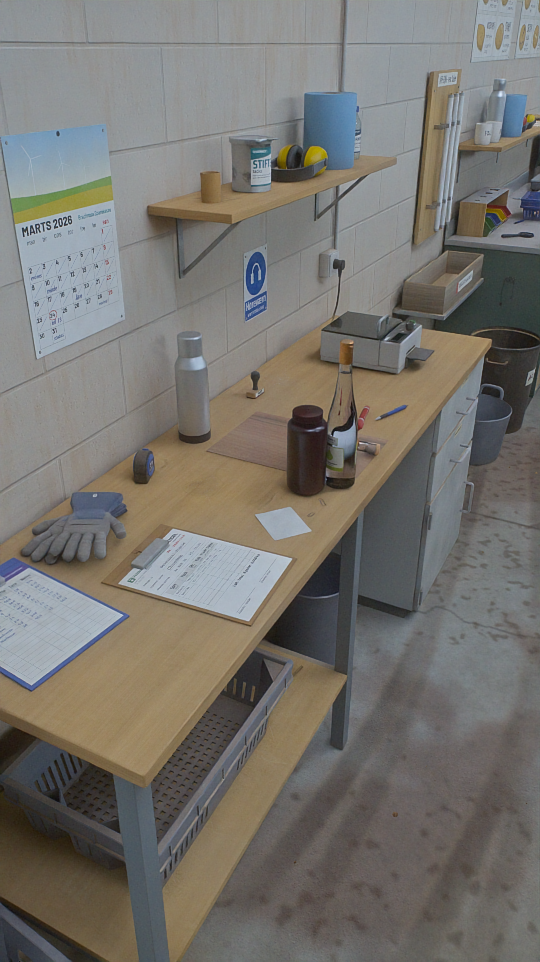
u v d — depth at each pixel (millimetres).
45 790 1705
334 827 2028
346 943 1771
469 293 3865
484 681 2492
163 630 1357
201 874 1598
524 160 5565
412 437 2031
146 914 1295
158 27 1686
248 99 2077
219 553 1555
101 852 1573
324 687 2059
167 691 1229
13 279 1476
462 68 3725
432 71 3286
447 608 2814
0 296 1457
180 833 1512
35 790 1676
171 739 1147
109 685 1241
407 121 3215
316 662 2168
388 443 1997
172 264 1934
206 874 1598
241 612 1393
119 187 1689
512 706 2399
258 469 1873
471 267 3837
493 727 2325
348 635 2033
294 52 2241
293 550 1573
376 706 2396
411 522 2539
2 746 1773
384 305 3503
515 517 3358
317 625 2375
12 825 1699
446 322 4313
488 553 3119
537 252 3921
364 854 1962
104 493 1674
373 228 3149
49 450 1680
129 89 1647
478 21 3768
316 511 1705
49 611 1395
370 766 2198
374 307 3386
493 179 4842
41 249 1519
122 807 1176
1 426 1536
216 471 1864
